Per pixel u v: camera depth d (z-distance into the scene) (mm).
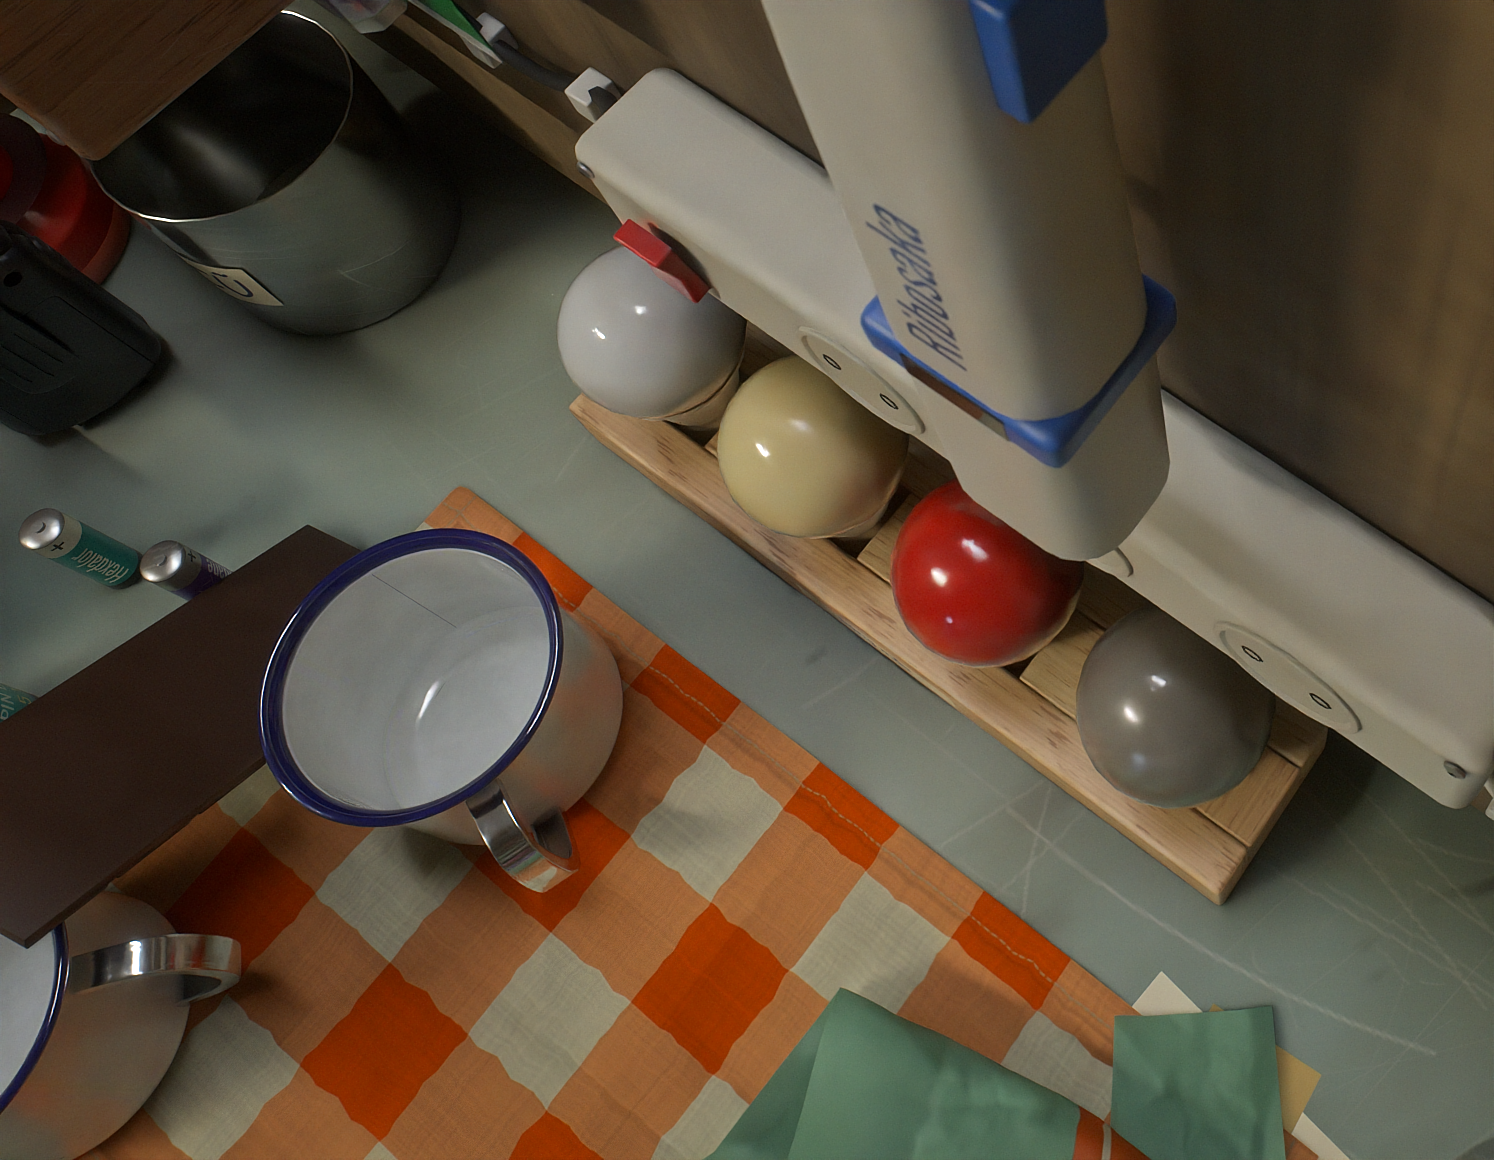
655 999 532
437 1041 526
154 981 508
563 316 533
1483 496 325
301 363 642
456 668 582
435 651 579
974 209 208
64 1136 485
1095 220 232
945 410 288
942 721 576
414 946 539
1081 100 209
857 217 233
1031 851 556
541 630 588
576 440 627
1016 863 554
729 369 551
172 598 596
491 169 685
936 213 211
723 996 532
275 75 642
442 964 537
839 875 551
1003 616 487
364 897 546
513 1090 519
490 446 625
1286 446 373
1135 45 267
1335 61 233
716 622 593
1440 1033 529
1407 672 357
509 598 575
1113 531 323
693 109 427
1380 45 223
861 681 583
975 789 565
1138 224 325
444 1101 517
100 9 446
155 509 612
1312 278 294
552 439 627
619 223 673
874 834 557
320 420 630
